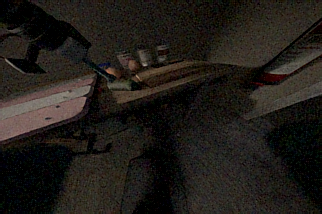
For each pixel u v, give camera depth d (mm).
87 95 261
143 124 778
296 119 791
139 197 413
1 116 228
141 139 890
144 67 518
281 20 424
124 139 924
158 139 859
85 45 140
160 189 423
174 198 392
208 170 610
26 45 388
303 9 369
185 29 599
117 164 739
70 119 173
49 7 335
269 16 445
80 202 587
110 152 834
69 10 358
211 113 1008
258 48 539
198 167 632
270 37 479
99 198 588
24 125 175
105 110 232
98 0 365
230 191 517
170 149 765
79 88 308
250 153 647
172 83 283
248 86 702
